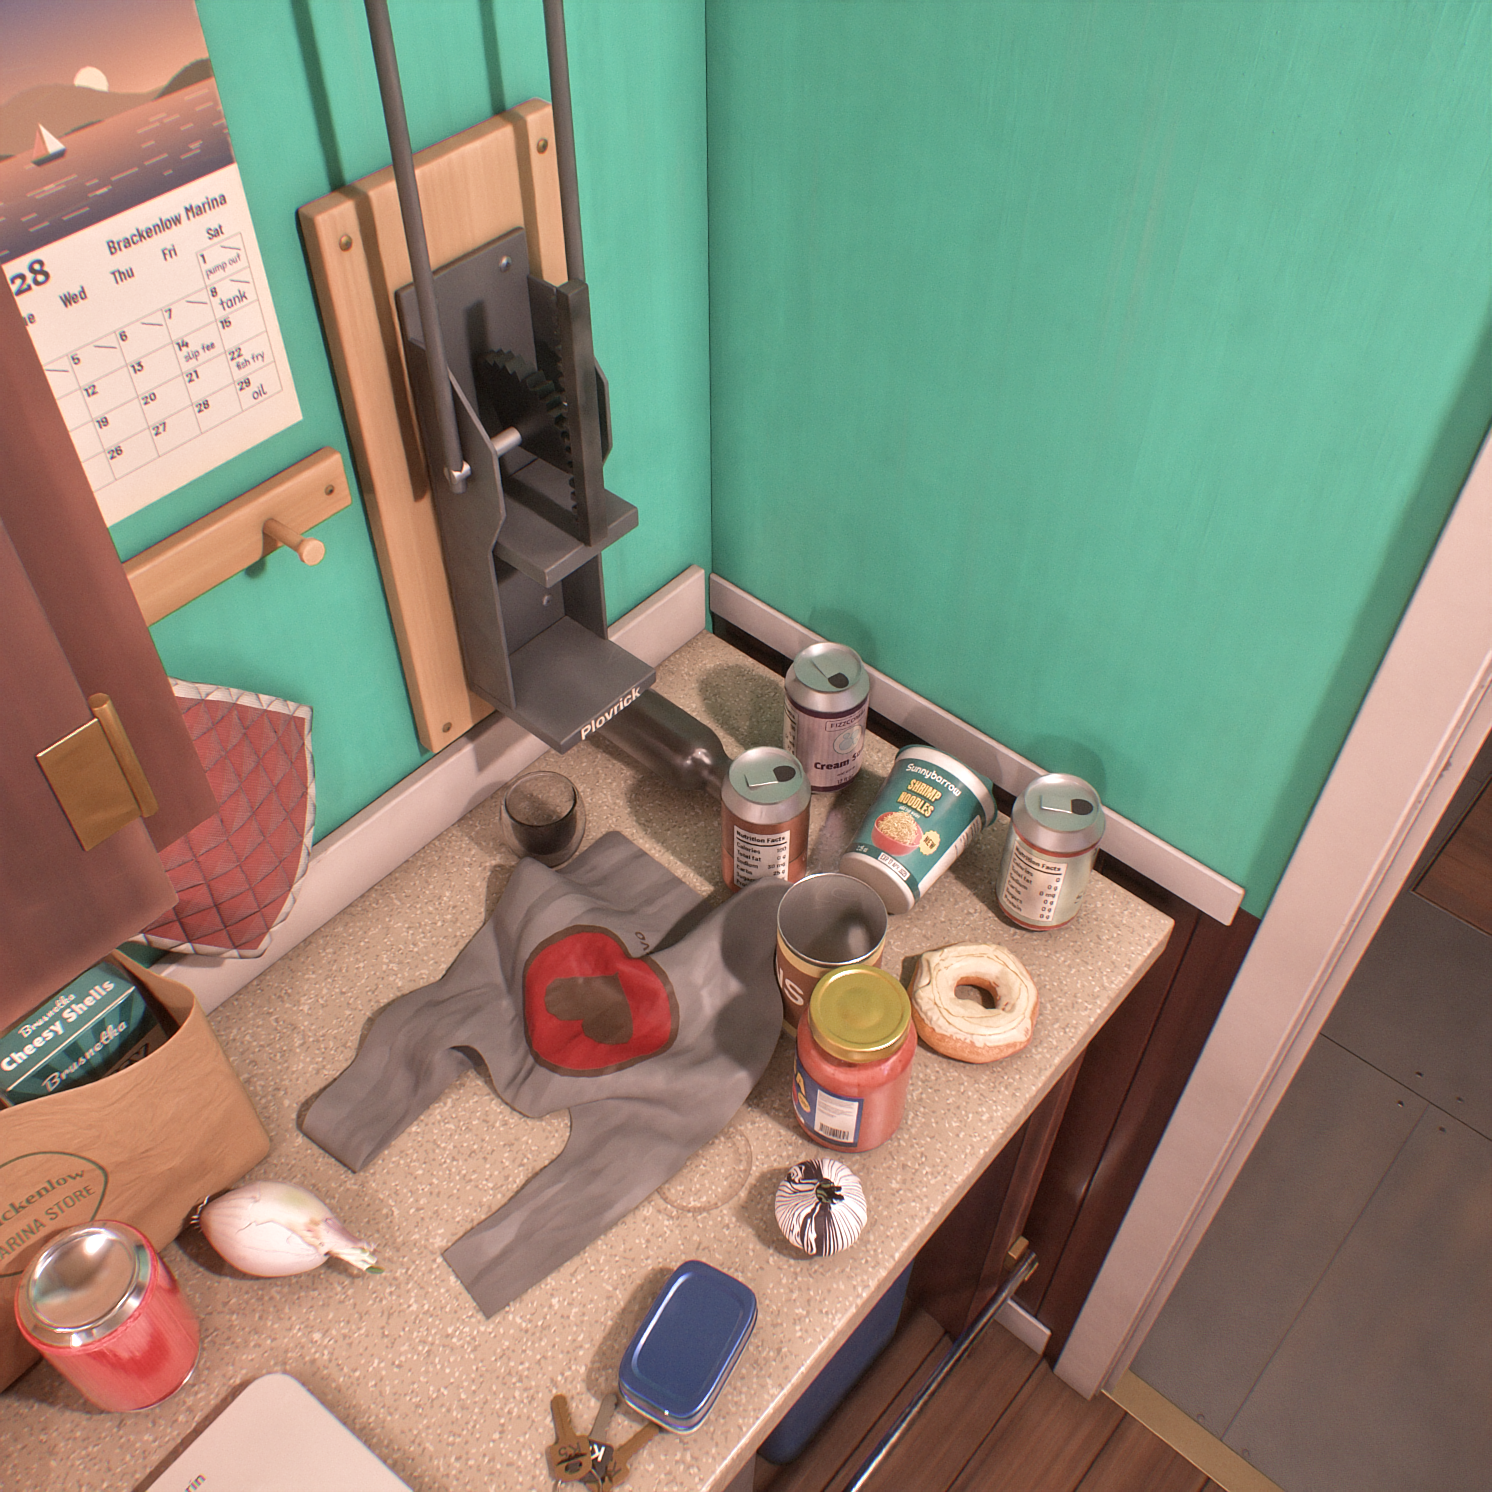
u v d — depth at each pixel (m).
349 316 0.845
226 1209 0.926
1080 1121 1.446
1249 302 0.827
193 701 0.872
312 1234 0.921
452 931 1.123
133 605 0.450
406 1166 0.998
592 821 1.194
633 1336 0.890
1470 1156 1.983
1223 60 0.760
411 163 0.767
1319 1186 1.954
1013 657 1.127
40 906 0.456
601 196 0.981
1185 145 0.800
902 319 1.008
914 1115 1.024
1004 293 0.938
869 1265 0.954
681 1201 0.982
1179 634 1.002
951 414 1.027
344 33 0.774
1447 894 2.267
